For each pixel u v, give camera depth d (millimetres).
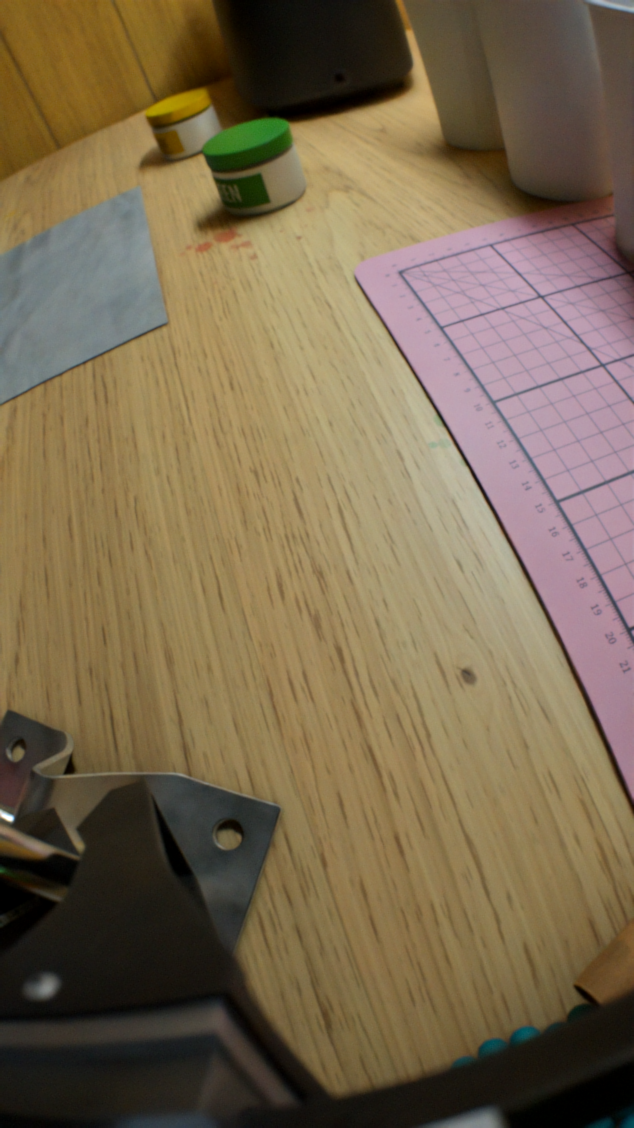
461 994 125
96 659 210
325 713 180
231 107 521
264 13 360
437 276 273
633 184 211
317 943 143
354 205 336
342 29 374
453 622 185
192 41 581
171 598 216
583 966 120
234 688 192
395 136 386
